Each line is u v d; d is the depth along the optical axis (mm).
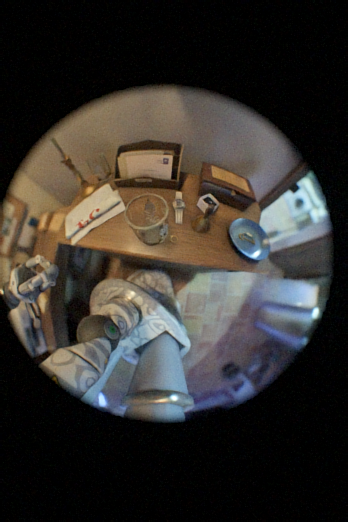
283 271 1044
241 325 908
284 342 321
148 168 269
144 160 244
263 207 379
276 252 892
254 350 706
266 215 1271
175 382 109
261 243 278
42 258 112
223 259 274
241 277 1050
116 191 318
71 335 536
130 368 777
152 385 100
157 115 128
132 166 262
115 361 205
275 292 977
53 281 131
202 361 808
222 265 270
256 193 343
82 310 797
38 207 381
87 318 162
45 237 371
